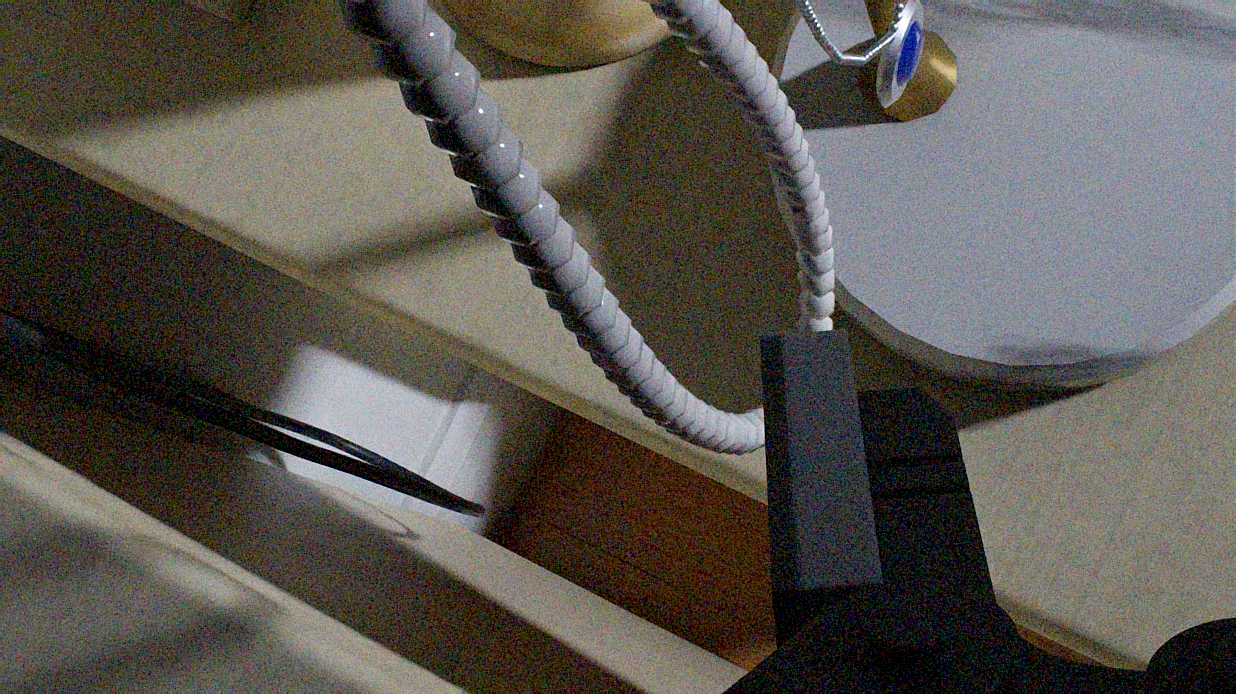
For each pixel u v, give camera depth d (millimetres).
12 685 339
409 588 612
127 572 337
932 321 374
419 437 1054
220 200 439
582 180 417
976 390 386
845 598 104
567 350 410
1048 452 379
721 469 396
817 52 392
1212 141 367
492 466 1131
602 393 406
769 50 413
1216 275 361
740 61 197
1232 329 375
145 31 455
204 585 335
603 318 181
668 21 183
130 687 333
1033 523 377
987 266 373
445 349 422
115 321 719
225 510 571
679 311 405
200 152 443
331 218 431
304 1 445
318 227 431
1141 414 376
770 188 406
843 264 381
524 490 1201
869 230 381
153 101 450
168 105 449
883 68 282
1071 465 377
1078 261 369
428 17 127
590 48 417
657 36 416
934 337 373
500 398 1102
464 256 421
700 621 1154
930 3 388
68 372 703
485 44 430
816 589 107
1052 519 376
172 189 443
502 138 144
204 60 449
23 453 465
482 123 138
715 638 1150
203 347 791
